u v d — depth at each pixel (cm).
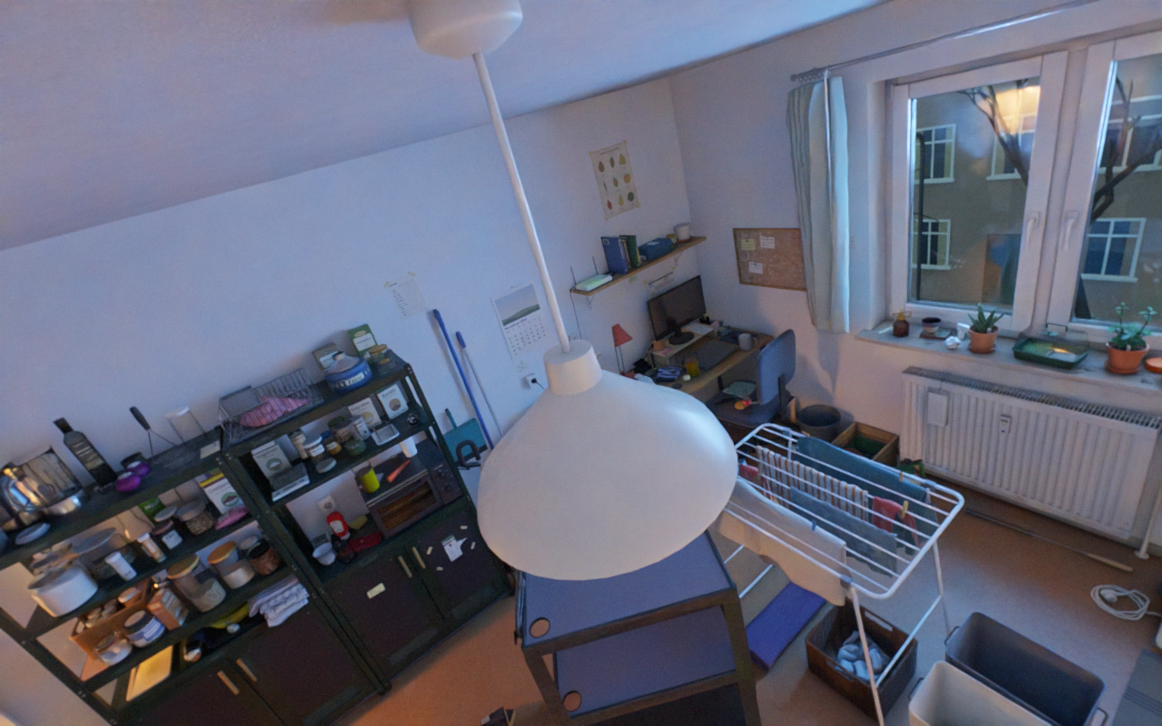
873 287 278.5
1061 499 234.0
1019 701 156.6
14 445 188.3
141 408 207.3
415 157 246.5
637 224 334.4
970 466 262.3
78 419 196.9
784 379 300.4
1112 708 181.2
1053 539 242.3
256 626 216.9
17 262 178.6
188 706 208.3
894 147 248.7
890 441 298.3
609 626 145.7
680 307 345.5
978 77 211.7
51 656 180.0
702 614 182.6
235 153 101.1
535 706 234.8
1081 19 172.7
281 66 49.5
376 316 252.3
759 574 266.3
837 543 165.1
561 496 53.4
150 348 204.7
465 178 262.7
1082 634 204.0
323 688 240.4
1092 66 184.7
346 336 246.3
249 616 222.8
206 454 198.3
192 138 72.9
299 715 236.5
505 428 310.1
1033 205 215.7
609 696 165.1
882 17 217.6
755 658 226.0
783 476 211.1
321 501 253.2
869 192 254.9
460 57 45.4
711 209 342.0
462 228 267.6
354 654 245.5
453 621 275.0
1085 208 203.1
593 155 303.6
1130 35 175.7
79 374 194.3
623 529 50.5
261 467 228.8
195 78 45.5
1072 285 217.1
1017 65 200.6
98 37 31.6
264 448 227.3
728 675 161.2
